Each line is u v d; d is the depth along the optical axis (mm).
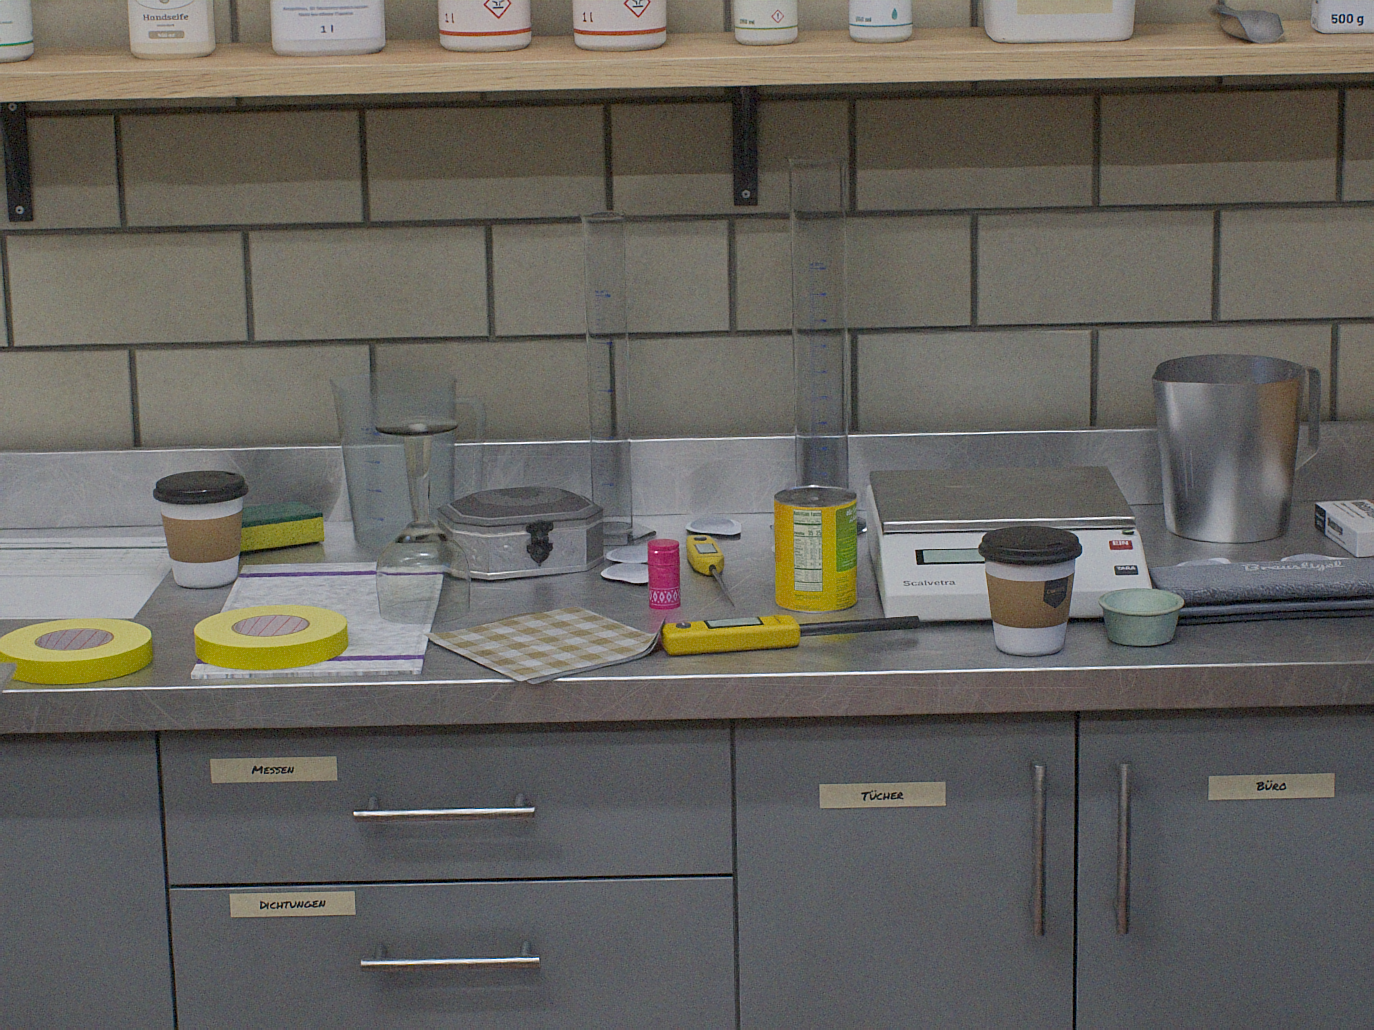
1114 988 2915
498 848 2881
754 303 3330
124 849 2879
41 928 2897
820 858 2884
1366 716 2854
